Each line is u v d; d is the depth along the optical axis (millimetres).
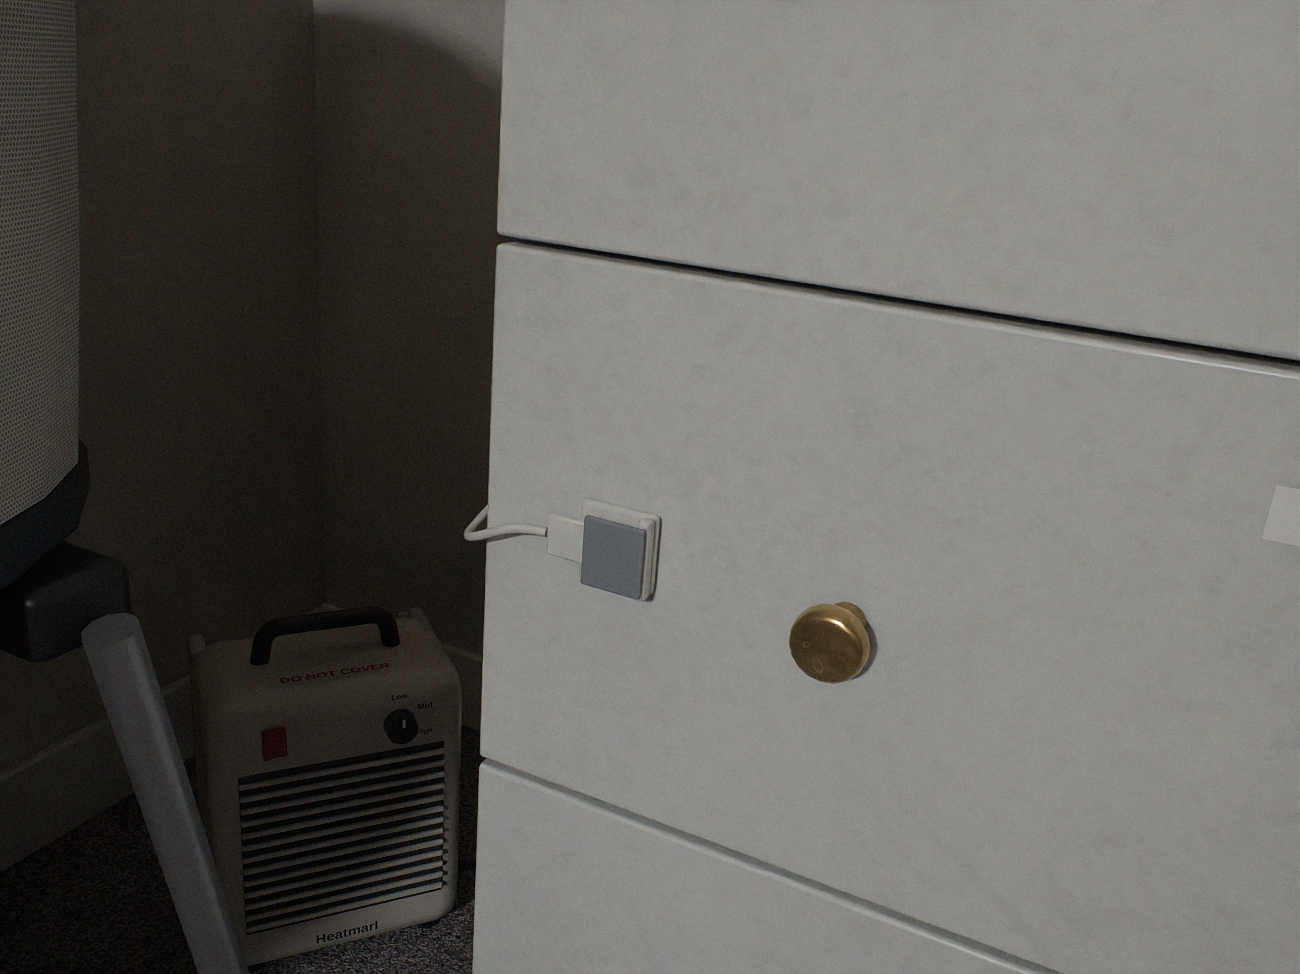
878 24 366
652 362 436
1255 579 361
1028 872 424
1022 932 432
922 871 445
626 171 419
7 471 403
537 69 424
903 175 375
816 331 403
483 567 1175
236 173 1040
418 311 1122
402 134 1073
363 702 832
